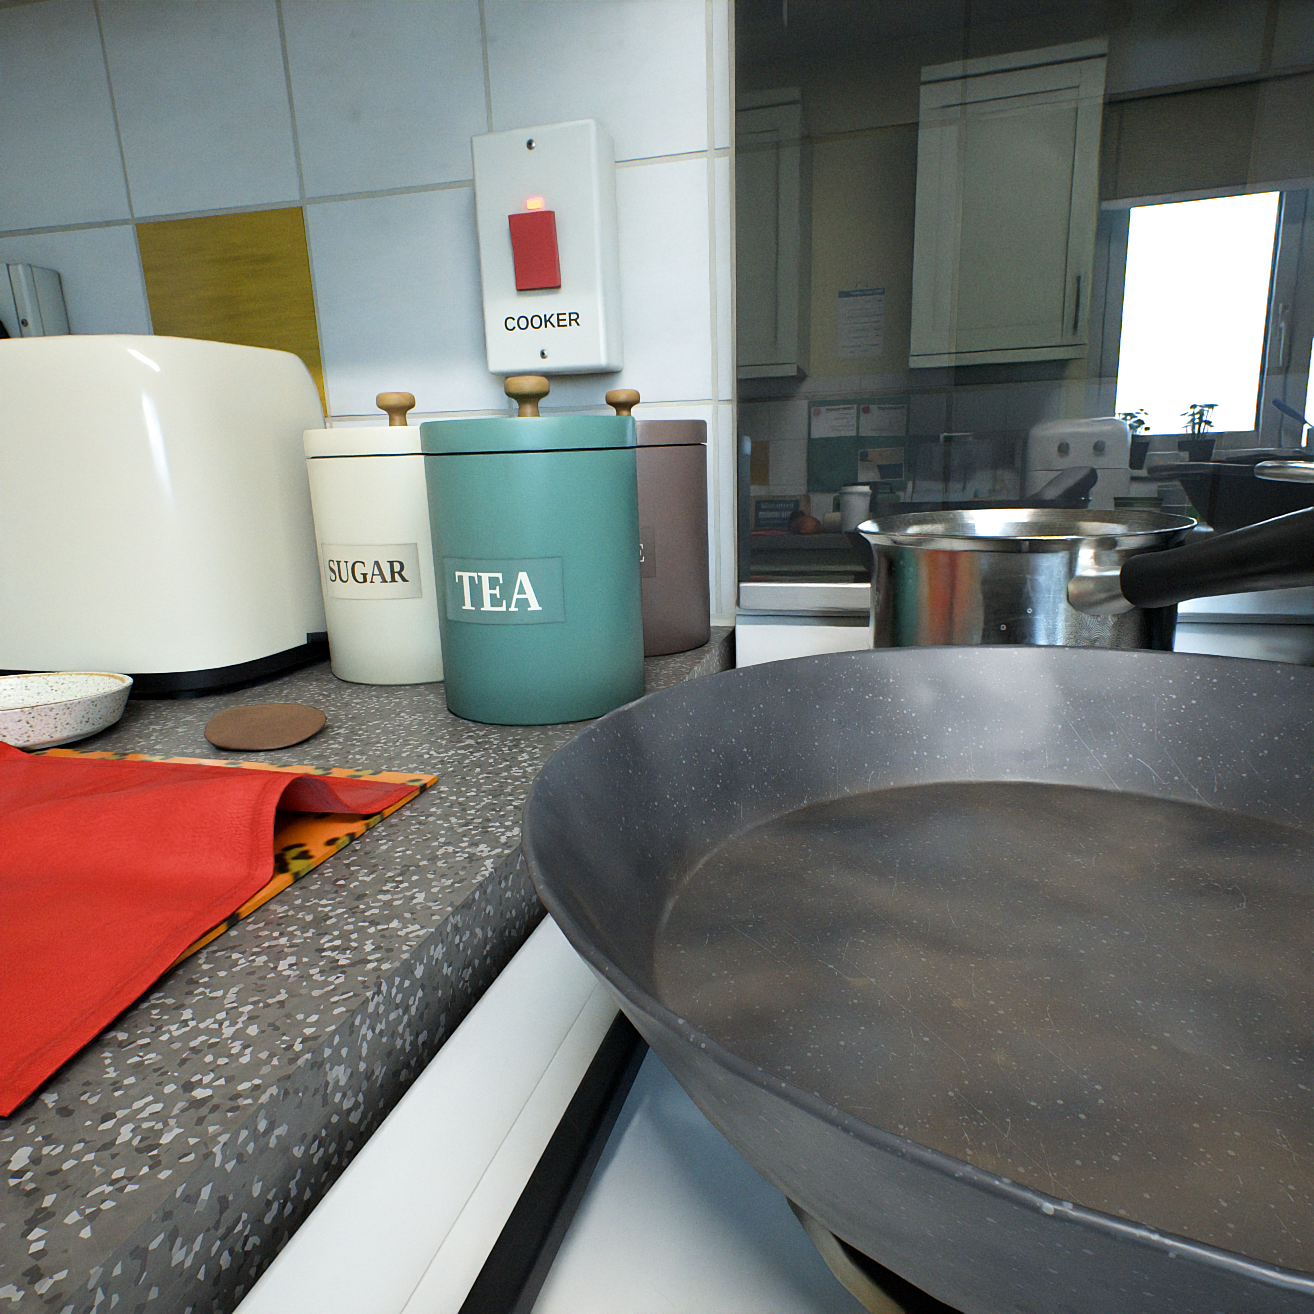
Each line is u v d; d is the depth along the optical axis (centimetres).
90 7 68.5
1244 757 26.1
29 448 47.9
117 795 30.6
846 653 29.5
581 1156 18.4
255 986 23.0
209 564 49.2
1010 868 22.9
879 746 28.7
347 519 49.8
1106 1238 8.2
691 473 55.6
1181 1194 13.2
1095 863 23.1
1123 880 22.2
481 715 43.7
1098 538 35.0
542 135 57.6
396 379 68.5
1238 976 18.3
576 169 57.5
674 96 58.7
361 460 48.8
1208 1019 17.0
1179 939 19.6
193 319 72.1
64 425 47.1
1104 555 35.6
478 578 42.0
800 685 28.6
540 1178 17.8
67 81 70.4
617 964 16.1
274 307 69.9
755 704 27.7
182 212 70.3
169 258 71.4
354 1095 22.0
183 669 49.5
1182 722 27.3
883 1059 16.1
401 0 62.1
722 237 59.8
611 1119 20.0
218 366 49.6
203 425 48.5
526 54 60.7
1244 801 25.8
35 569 49.4
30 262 75.0
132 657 49.3
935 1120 14.7
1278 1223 12.7
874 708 29.1
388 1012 23.3
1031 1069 15.8
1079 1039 16.5
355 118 64.8
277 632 53.3
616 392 56.6
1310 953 19.0
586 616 42.7
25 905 26.7
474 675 43.4
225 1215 18.0
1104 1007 17.4
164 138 69.2
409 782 35.7
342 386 69.8
